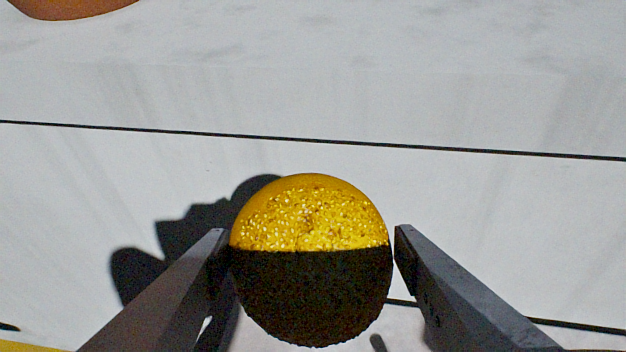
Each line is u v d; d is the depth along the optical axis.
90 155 0.422
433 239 0.414
